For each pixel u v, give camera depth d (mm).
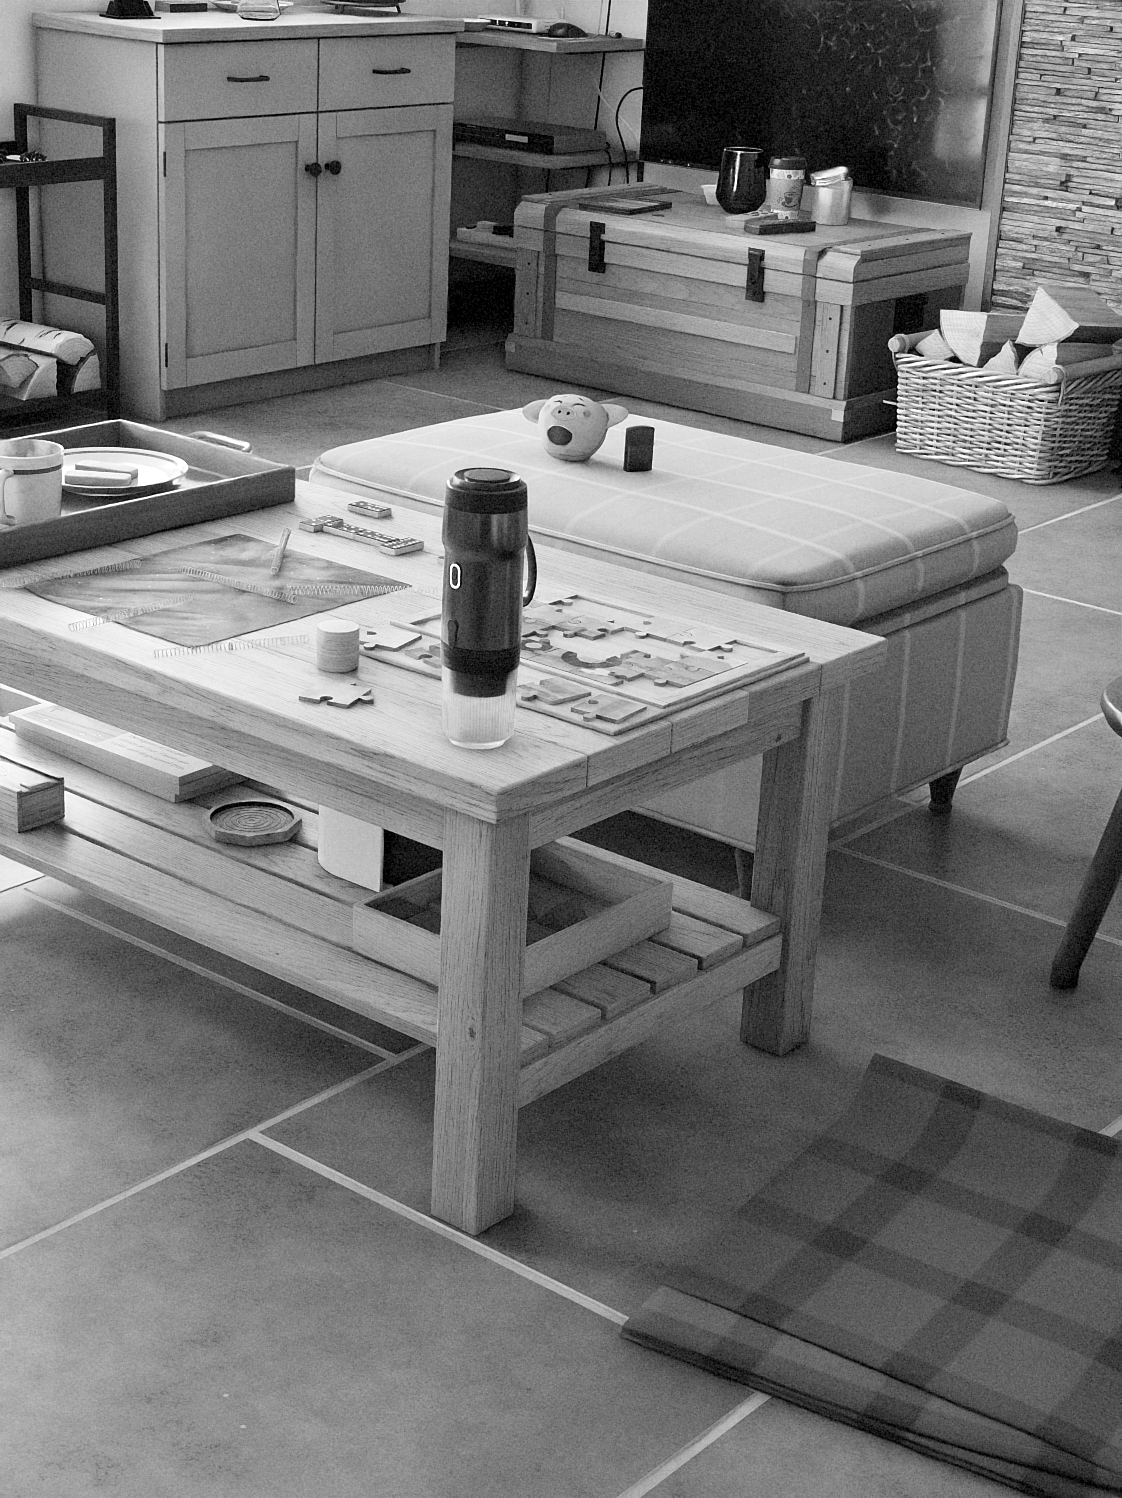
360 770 2091
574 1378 1993
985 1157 2310
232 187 5086
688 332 5415
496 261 6011
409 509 2809
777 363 5291
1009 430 4960
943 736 3049
